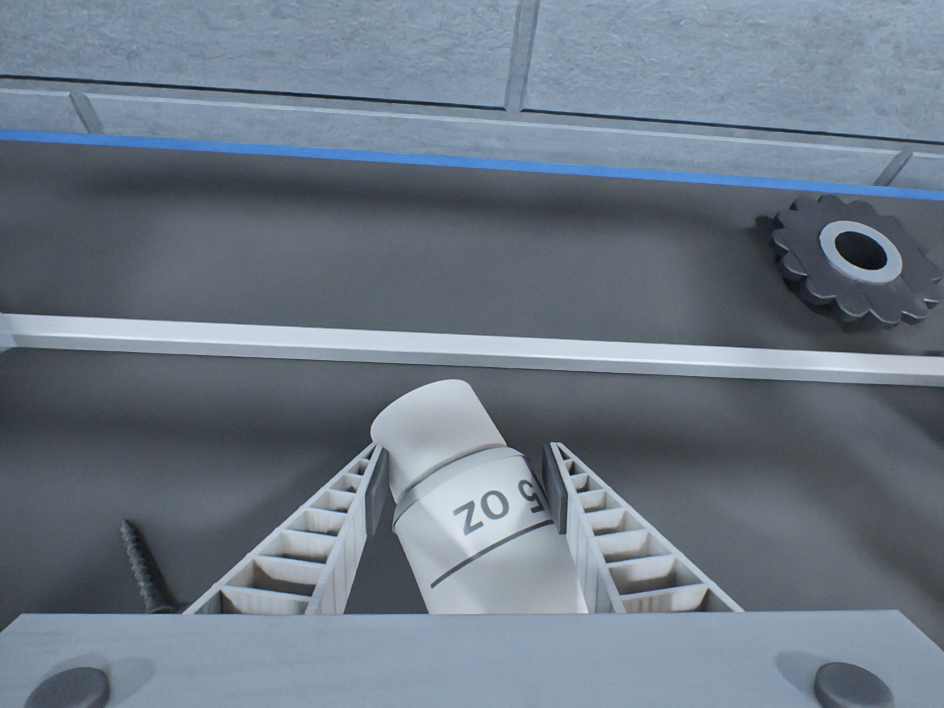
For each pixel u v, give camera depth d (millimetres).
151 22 251
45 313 212
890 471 205
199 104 284
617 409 210
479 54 264
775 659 58
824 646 60
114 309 216
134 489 180
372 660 57
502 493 147
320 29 255
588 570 114
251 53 263
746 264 255
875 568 186
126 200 246
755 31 255
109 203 244
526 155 309
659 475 197
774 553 186
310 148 277
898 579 185
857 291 225
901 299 225
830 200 253
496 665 57
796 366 215
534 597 136
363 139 301
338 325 220
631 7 247
